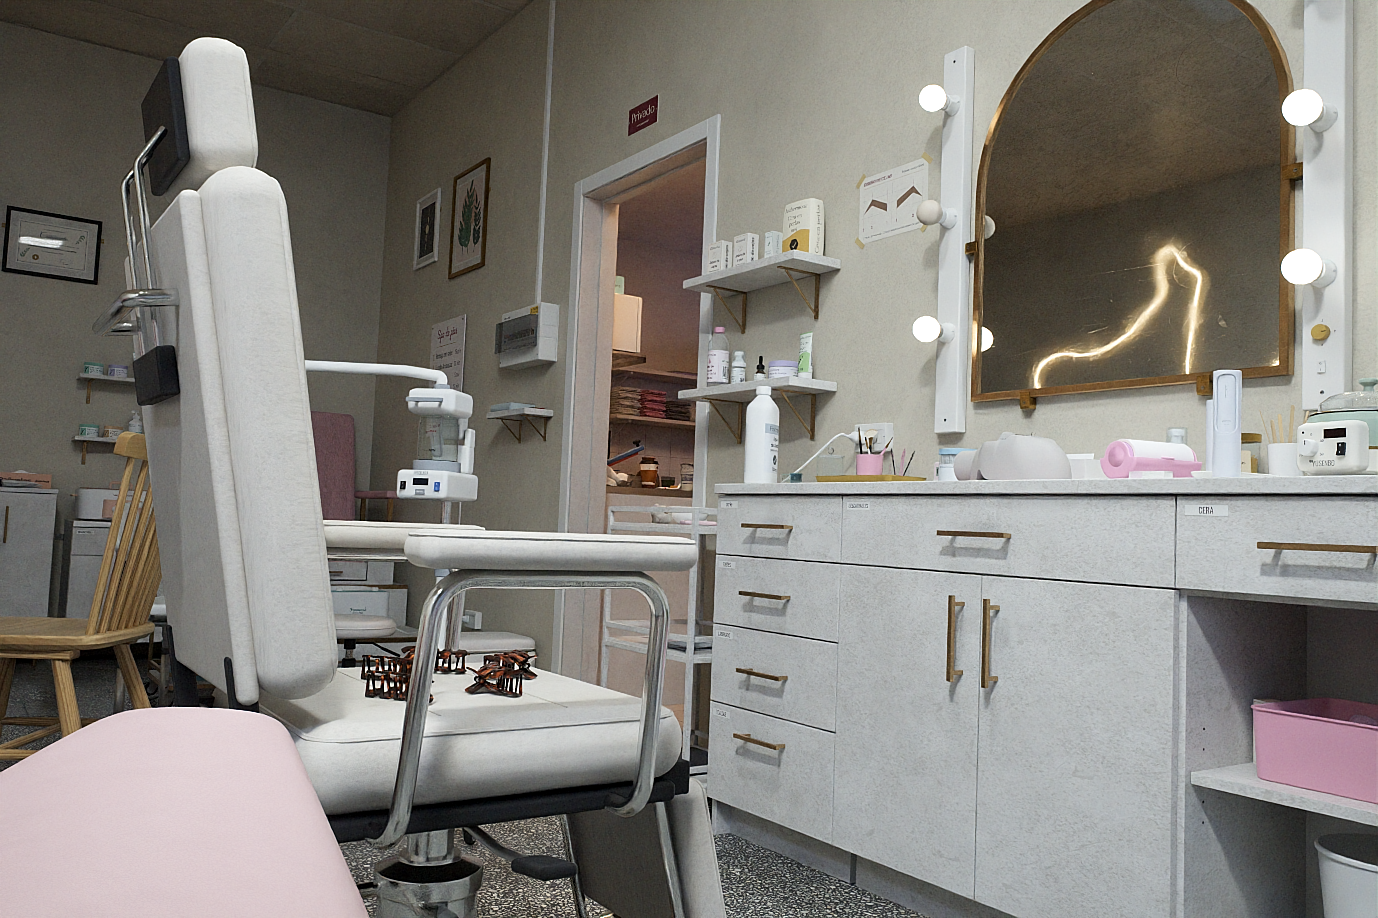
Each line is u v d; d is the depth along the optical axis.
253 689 1.130
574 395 4.269
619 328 4.622
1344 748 1.591
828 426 3.038
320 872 0.565
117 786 0.585
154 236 1.236
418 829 1.188
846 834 2.299
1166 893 1.709
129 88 5.571
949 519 2.127
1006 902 1.955
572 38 4.499
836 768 2.337
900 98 2.894
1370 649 1.856
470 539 1.126
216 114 1.198
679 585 4.671
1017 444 2.119
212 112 1.197
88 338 5.433
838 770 2.332
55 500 5.019
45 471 5.312
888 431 2.818
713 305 3.536
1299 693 1.922
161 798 0.576
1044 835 1.900
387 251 6.228
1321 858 1.633
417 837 1.411
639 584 1.267
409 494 2.628
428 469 2.657
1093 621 1.850
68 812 0.547
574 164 4.405
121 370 5.393
